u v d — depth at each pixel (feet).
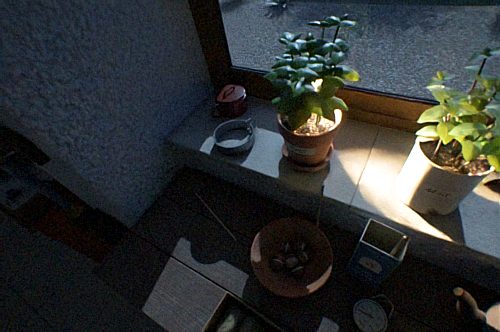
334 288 1.661
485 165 1.246
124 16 1.651
